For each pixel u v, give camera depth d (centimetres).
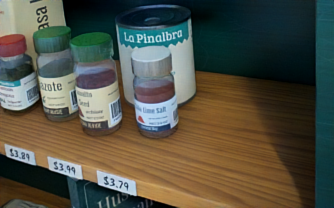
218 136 51.7
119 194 66.1
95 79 53.7
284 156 46.8
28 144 53.8
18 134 56.3
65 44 56.5
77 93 53.6
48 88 57.0
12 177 102.7
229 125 53.8
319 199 35.4
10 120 60.1
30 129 57.3
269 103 58.0
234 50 66.4
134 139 52.7
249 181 43.5
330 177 34.4
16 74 59.8
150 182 44.8
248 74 66.3
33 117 60.3
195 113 57.3
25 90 60.6
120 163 48.4
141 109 51.8
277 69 63.8
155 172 46.3
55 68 58.1
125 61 59.3
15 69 60.8
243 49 65.6
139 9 65.3
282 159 46.4
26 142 54.3
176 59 57.8
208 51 68.6
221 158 47.5
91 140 53.4
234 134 51.8
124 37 58.1
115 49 77.5
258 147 48.8
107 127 53.7
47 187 97.3
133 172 46.6
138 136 53.3
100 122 53.3
